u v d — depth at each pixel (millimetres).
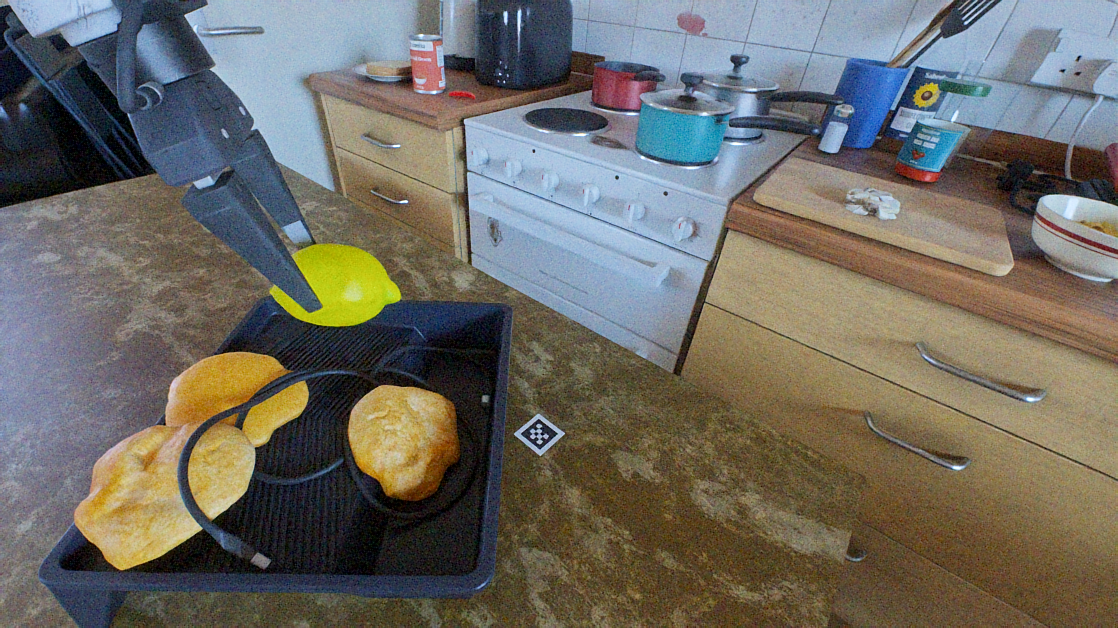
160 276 692
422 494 420
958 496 636
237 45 1086
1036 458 554
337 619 349
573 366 592
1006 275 508
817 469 487
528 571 387
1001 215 612
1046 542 591
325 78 1098
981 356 541
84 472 430
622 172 768
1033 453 553
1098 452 511
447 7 1197
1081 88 740
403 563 383
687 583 386
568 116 979
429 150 1004
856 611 859
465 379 558
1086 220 557
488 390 528
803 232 583
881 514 727
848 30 913
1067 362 492
